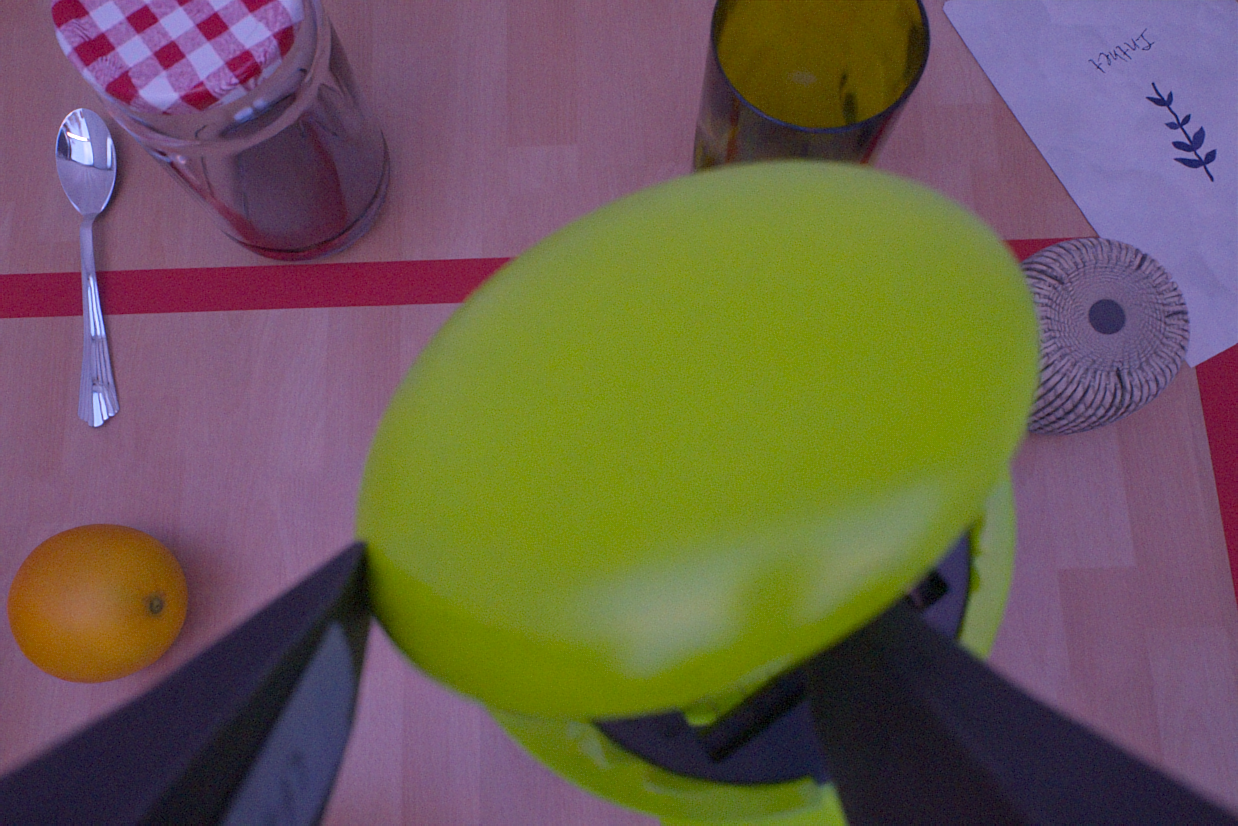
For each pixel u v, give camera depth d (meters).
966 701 0.088
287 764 0.097
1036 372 0.103
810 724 0.147
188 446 0.461
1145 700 0.430
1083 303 0.392
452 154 0.492
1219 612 0.438
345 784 0.427
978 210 0.481
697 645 0.093
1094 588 0.441
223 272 0.480
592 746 0.146
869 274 0.108
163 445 0.462
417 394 0.129
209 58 0.338
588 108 0.496
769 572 0.093
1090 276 0.394
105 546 0.394
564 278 0.127
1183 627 0.436
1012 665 0.434
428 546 0.111
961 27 0.501
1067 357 0.389
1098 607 0.439
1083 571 0.442
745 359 0.103
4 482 0.459
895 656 0.096
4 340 0.474
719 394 0.102
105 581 0.385
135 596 0.390
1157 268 0.396
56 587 0.382
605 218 0.137
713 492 0.096
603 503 0.100
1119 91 0.493
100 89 0.338
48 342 0.474
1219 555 0.443
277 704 0.095
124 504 0.456
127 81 0.335
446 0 0.511
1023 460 0.454
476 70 0.502
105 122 0.499
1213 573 0.441
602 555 0.098
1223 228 0.476
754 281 0.110
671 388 0.104
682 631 0.094
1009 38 0.500
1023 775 0.078
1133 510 0.448
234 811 0.086
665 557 0.095
